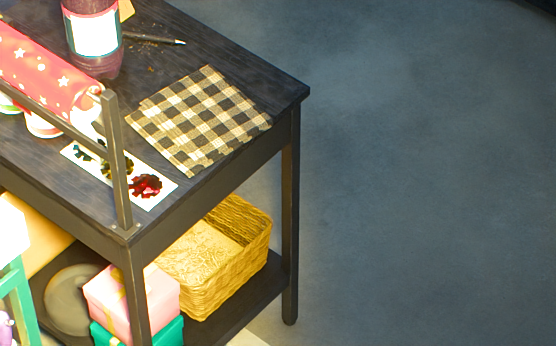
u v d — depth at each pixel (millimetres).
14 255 2428
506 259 3473
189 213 2710
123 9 2910
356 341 3343
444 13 3976
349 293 3424
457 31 3934
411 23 3956
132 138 2705
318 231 3536
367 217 3558
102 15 2647
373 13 3982
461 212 3561
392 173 3640
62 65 2368
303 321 3379
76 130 2471
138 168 2658
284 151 2906
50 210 2736
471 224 3539
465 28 3940
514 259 3473
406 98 3791
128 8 2911
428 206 3575
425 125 3734
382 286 3434
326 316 3386
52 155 2685
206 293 3045
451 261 3473
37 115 2525
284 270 3217
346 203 3586
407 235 3523
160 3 2919
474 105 3771
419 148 3688
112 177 2468
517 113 3751
